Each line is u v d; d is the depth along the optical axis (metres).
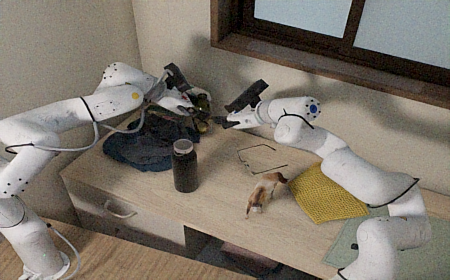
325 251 1.538
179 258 1.604
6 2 1.269
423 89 1.467
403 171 1.719
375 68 1.541
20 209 1.286
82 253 1.616
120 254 1.614
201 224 1.609
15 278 1.550
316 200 1.666
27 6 1.330
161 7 1.646
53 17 1.425
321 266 1.499
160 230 1.758
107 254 1.614
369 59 1.528
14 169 1.094
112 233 1.984
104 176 1.756
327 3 1.491
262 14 1.625
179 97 1.433
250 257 1.808
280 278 1.859
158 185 1.727
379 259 1.018
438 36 1.384
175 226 1.679
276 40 1.629
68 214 1.968
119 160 1.778
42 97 1.539
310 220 1.622
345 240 1.561
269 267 1.779
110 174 1.763
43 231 1.366
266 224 1.610
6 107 1.434
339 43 1.566
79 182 1.752
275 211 1.648
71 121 1.217
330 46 1.584
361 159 1.137
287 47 1.623
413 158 1.653
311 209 1.636
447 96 1.444
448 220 1.625
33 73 1.460
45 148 1.097
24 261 1.466
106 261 1.595
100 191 1.731
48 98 1.563
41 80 1.501
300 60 1.570
